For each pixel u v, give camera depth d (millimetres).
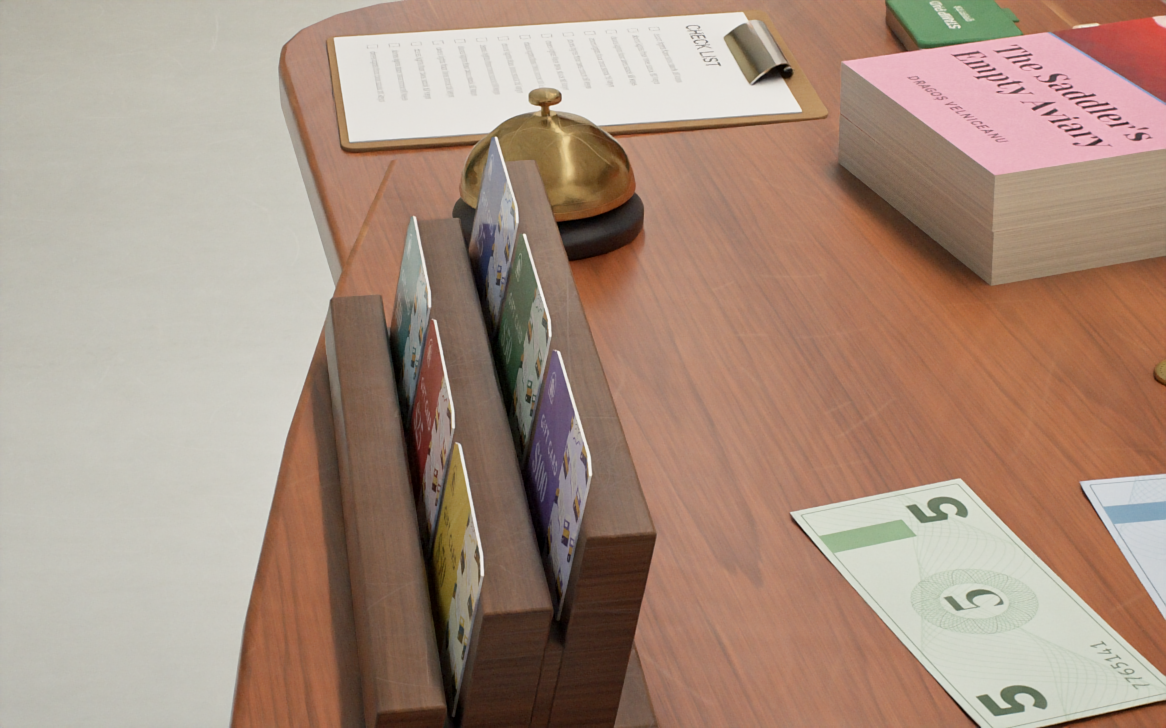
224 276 3422
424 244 1009
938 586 877
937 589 876
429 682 786
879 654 841
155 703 2515
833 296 1090
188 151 3830
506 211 956
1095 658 835
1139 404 996
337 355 993
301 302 3344
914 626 855
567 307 901
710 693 822
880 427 983
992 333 1055
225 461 2957
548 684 777
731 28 1890
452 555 825
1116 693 816
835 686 824
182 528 2821
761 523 919
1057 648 841
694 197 1190
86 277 3427
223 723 2481
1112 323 1061
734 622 860
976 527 912
